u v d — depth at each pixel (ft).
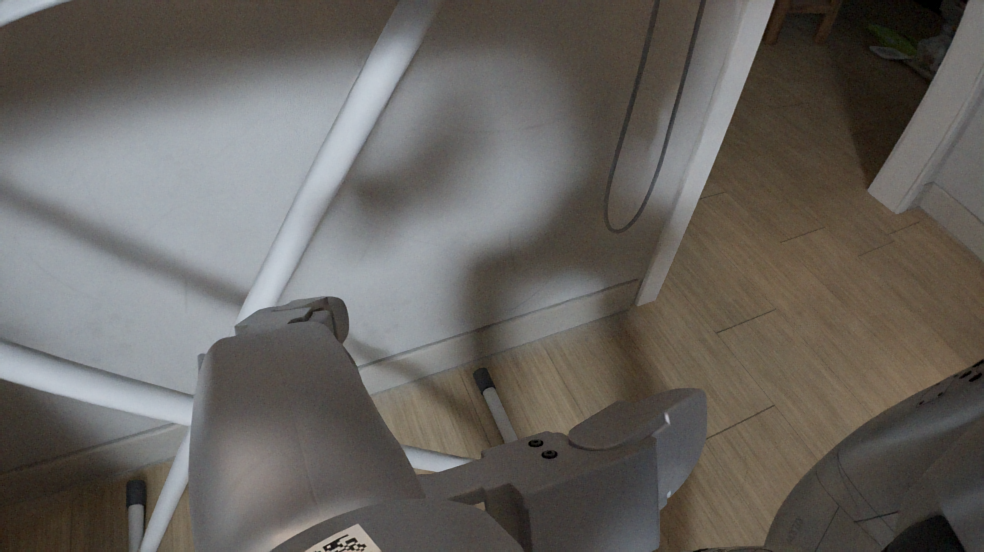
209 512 0.239
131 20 1.315
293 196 1.970
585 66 2.070
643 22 2.018
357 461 0.264
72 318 1.922
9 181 1.449
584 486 0.325
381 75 1.020
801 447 2.964
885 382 3.288
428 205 2.277
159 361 2.291
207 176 1.762
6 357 0.887
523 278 2.962
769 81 6.466
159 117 1.546
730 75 2.373
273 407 0.286
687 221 3.148
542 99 2.107
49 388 0.966
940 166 4.366
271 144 1.780
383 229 2.274
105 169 1.581
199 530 0.243
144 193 1.702
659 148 2.614
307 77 1.662
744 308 3.722
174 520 2.563
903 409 0.914
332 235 2.184
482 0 1.706
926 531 0.450
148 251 1.869
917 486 0.529
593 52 2.035
